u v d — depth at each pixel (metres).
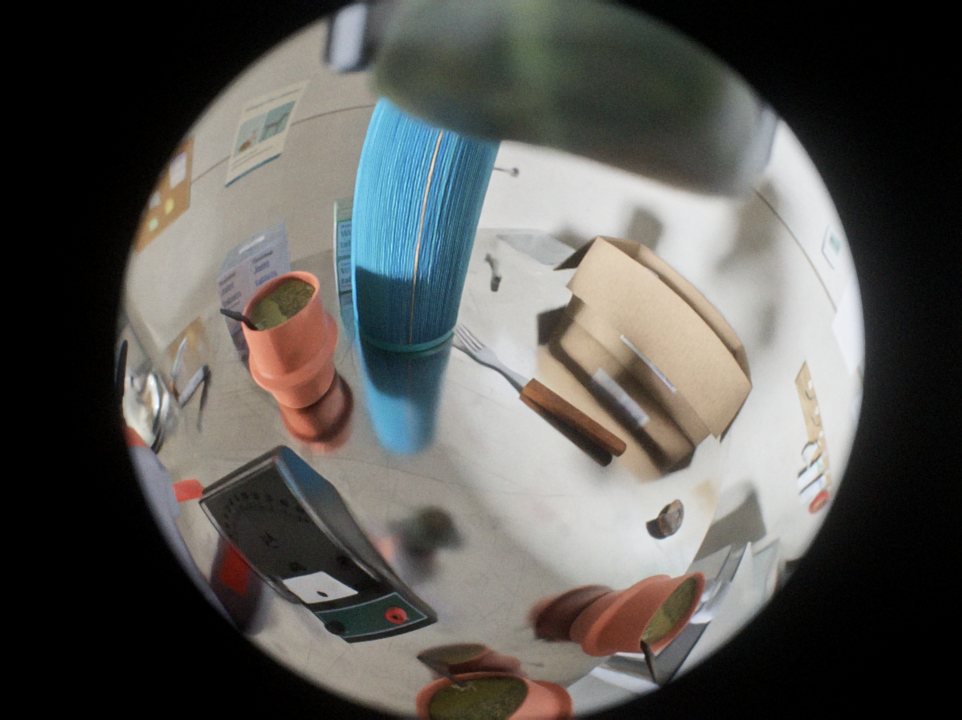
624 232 0.536
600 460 0.217
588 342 0.345
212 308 0.194
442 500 0.165
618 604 0.069
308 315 0.141
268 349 0.121
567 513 0.174
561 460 0.210
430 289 0.218
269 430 0.149
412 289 0.213
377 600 0.075
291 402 0.163
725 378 0.190
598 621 0.059
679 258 0.441
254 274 0.187
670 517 0.156
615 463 0.216
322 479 0.125
